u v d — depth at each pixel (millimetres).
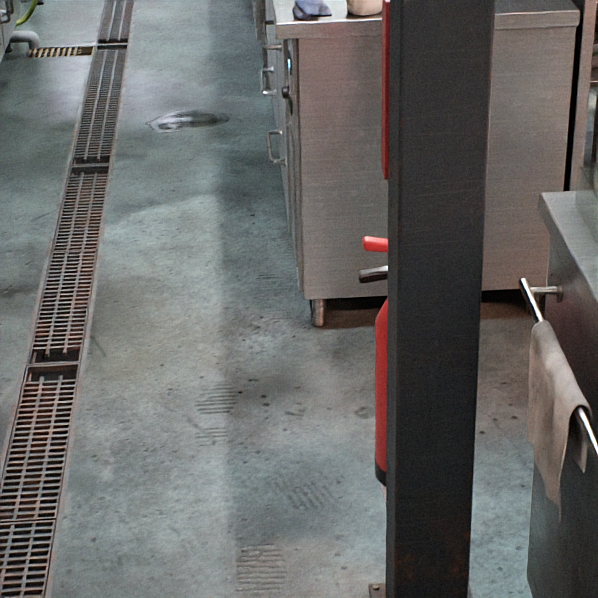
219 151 4674
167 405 3295
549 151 3378
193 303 3737
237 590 2707
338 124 3304
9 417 3266
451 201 2119
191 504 2952
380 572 2745
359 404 3280
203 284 3832
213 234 4110
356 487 2992
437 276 2182
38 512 2944
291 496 2969
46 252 4029
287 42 3497
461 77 2021
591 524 1996
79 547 2835
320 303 3574
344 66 3234
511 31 3220
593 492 1974
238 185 4422
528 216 3461
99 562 2792
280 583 2722
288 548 2816
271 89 4770
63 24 5960
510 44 3236
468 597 2663
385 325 2465
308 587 2710
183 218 4213
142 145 4736
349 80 3252
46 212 4272
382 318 2477
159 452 3125
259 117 4944
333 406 3275
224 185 4424
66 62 5519
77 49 5692
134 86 5257
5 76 5386
